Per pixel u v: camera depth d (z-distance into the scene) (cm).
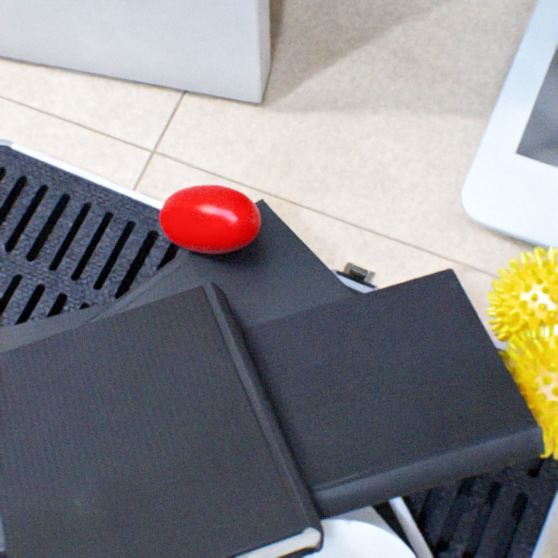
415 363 76.2
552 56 105.5
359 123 106.3
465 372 74.8
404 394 74.5
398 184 103.9
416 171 104.3
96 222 96.1
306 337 80.0
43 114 107.7
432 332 78.0
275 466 69.7
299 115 106.8
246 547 65.9
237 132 106.4
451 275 81.6
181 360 77.9
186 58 103.2
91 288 94.0
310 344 79.4
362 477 70.4
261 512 67.5
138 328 81.0
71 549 68.2
